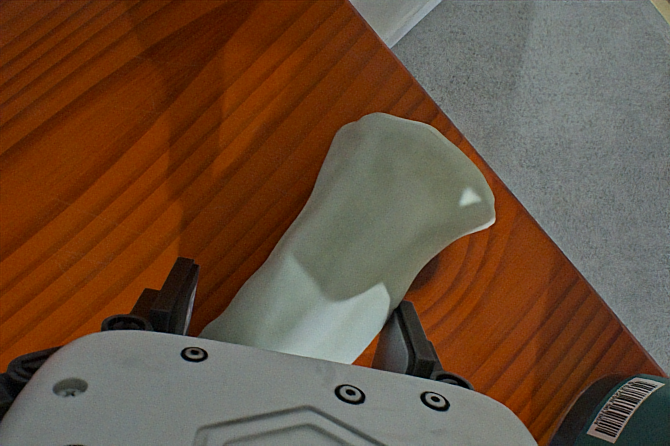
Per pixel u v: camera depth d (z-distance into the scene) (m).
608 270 1.286
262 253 0.222
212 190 0.220
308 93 0.233
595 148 1.313
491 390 0.238
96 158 0.211
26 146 0.205
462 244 0.242
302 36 0.235
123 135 0.214
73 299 0.204
